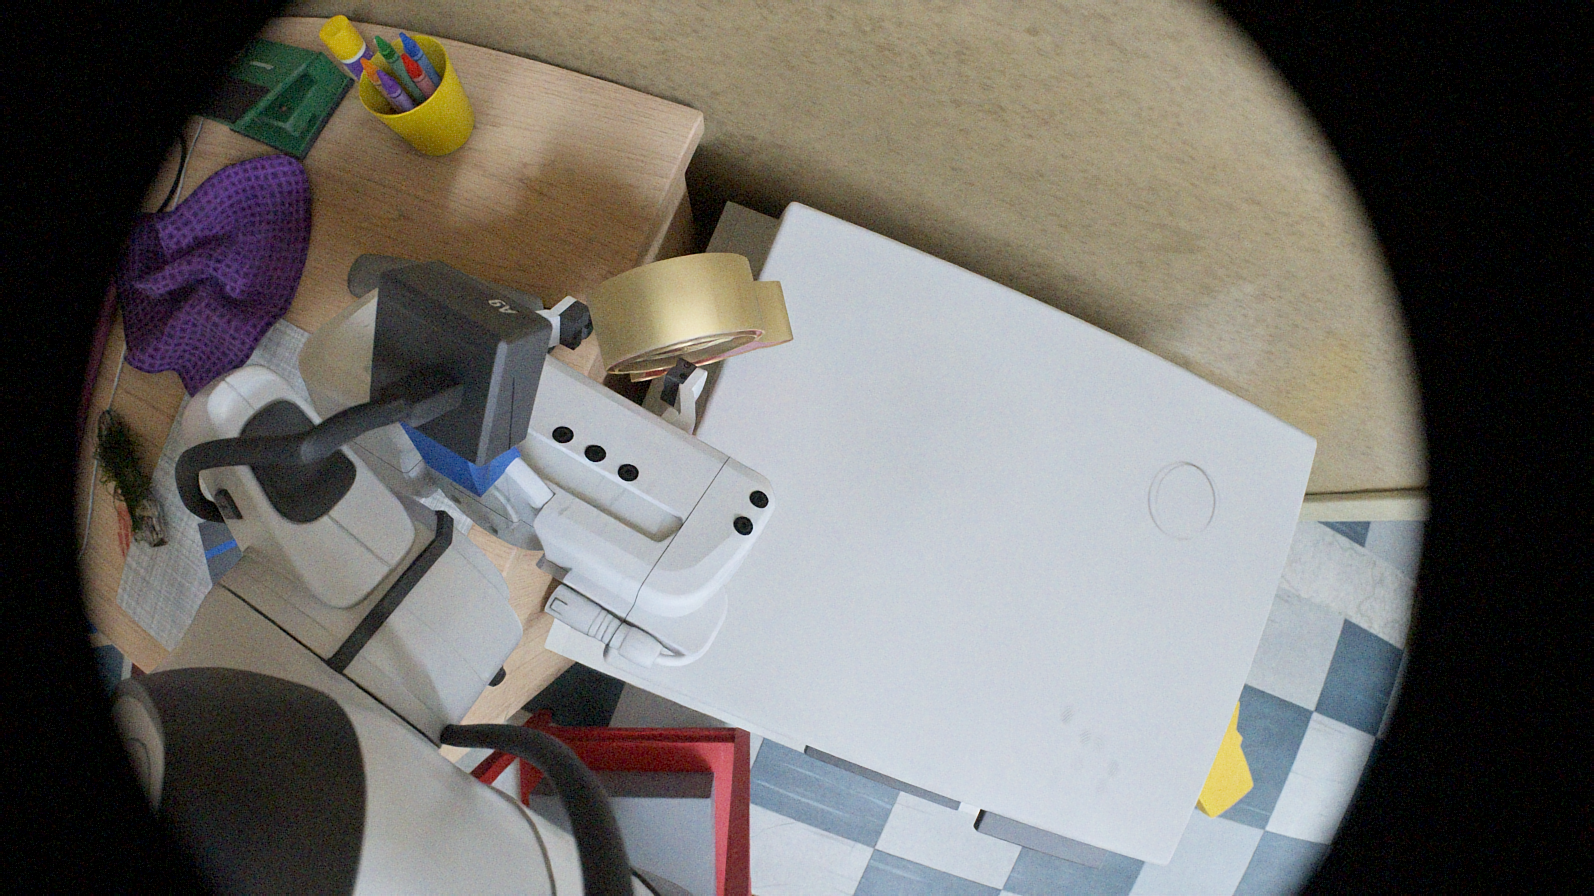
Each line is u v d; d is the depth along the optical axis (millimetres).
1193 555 372
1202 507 373
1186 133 302
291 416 145
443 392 144
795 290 378
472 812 103
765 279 378
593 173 442
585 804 85
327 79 421
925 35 319
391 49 367
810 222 380
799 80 398
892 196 495
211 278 424
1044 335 377
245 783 73
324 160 444
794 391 376
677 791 935
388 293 144
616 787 946
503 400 155
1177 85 275
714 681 369
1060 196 407
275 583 148
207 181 397
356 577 152
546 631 654
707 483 235
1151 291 466
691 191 622
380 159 443
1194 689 369
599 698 1170
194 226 408
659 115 444
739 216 574
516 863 104
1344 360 415
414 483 229
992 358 376
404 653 157
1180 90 277
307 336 436
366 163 443
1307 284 363
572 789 90
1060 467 374
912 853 1158
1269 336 443
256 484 138
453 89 395
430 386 144
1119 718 368
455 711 177
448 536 170
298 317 439
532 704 1169
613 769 1013
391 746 98
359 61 390
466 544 187
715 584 215
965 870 1156
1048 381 376
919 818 1161
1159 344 538
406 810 87
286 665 138
